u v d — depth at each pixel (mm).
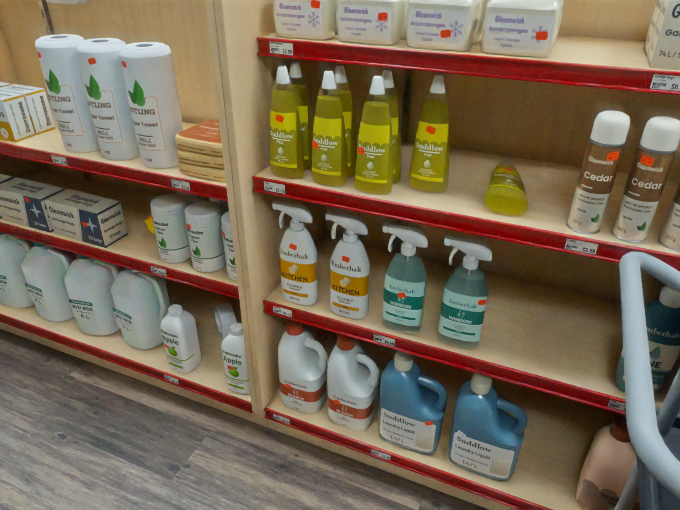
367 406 1369
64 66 1275
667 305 954
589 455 1178
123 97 1276
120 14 1556
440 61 946
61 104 1318
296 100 1160
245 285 1265
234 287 1352
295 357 1382
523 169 1207
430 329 1243
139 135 1264
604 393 1072
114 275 1673
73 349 1832
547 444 1386
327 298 1347
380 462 1452
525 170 1202
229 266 1354
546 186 1125
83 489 1408
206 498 1388
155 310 1641
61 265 1734
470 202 1055
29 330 1814
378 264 1488
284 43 1047
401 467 1426
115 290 1603
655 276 742
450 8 912
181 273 1409
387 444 1382
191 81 1568
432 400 1316
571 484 1285
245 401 1506
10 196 1586
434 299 1346
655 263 734
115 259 1504
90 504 1371
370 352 1688
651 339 990
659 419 885
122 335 1752
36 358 1842
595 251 934
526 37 887
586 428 1432
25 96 1456
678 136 824
